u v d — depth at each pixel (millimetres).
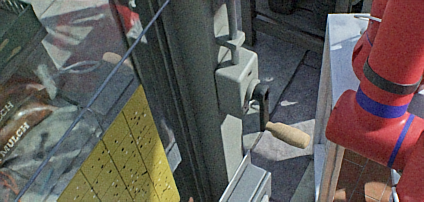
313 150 2055
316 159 1980
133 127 412
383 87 899
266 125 751
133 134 416
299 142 731
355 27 1467
